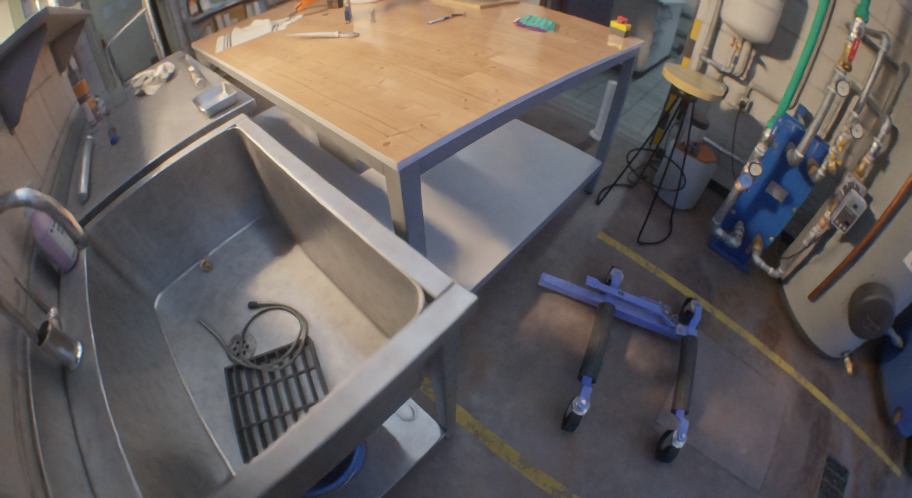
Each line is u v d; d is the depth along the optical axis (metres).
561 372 1.212
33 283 0.259
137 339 0.442
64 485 0.131
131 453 0.233
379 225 0.435
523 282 1.462
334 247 0.535
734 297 1.404
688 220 1.732
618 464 0.981
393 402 0.480
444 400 0.629
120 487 0.191
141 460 0.242
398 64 0.815
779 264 1.376
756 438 0.956
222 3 2.334
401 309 0.471
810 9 0.804
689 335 1.164
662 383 1.162
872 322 0.689
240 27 1.361
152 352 0.471
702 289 1.438
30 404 0.150
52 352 0.224
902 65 0.385
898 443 0.613
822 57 0.907
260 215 0.793
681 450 0.984
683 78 1.080
